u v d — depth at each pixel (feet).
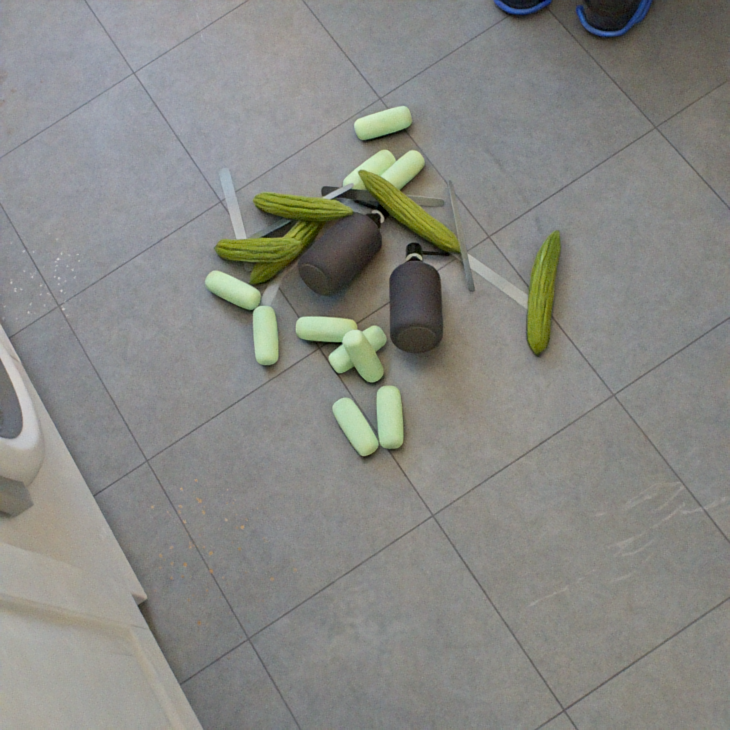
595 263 5.093
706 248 5.027
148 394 5.254
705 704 4.392
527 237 5.194
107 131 5.799
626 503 4.707
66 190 5.719
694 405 4.797
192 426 5.161
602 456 4.791
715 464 4.698
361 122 5.424
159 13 6.001
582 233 5.154
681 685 4.431
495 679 4.558
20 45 6.089
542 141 5.349
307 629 4.756
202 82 5.801
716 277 4.973
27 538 3.829
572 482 4.775
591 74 5.427
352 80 5.649
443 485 4.866
